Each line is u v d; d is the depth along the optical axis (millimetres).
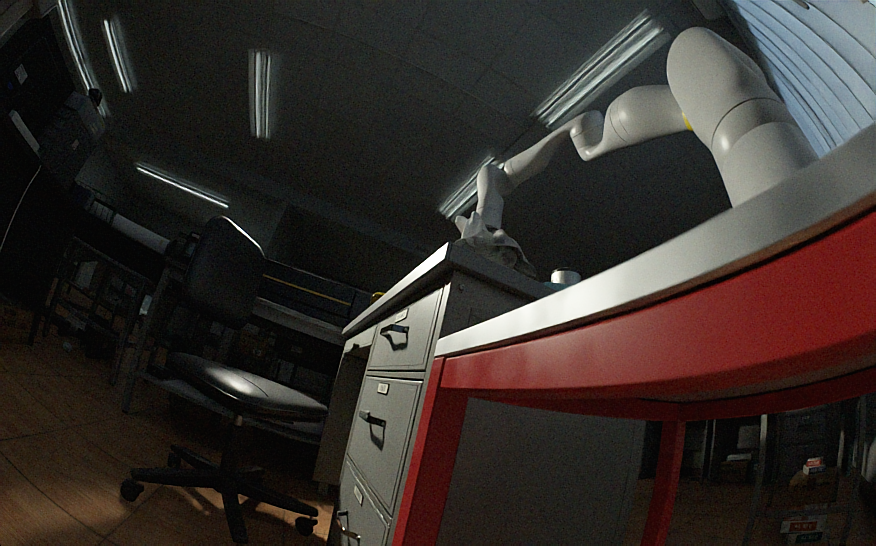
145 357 2016
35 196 447
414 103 2428
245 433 1473
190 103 2539
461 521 349
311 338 1856
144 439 690
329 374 1992
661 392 73
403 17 1697
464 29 1729
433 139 2785
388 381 552
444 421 202
